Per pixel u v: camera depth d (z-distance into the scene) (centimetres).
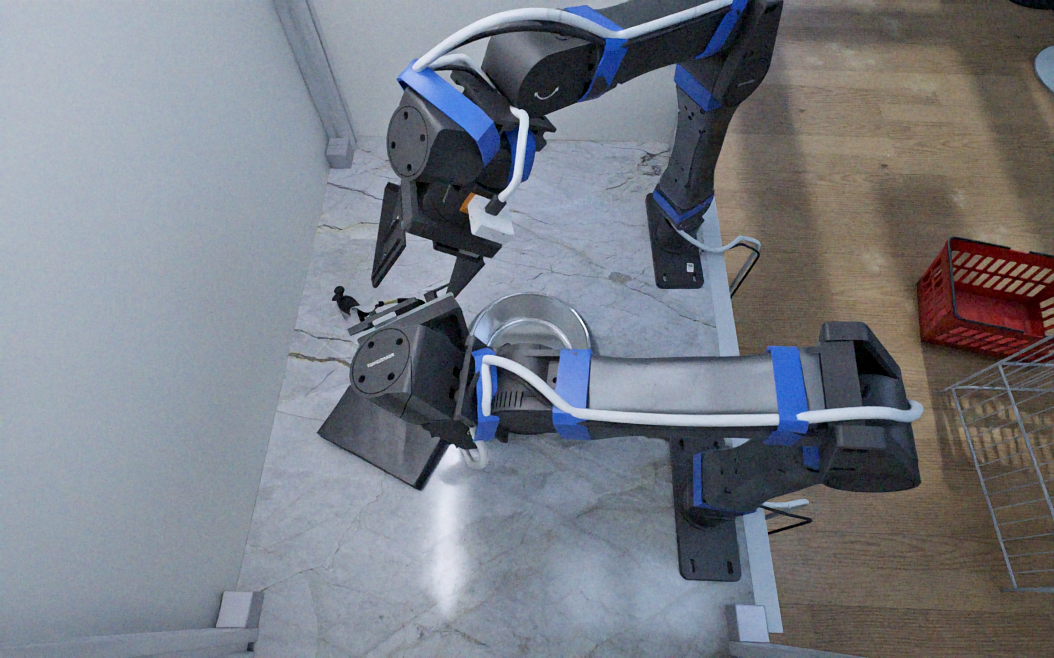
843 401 35.4
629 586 71.7
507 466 78.4
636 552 73.5
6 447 39.3
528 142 49.3
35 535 41.8
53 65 42.4
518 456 79.0
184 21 58.2
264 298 77.4
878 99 236.4
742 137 226.8
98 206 47.2
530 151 49.8
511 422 45.5
